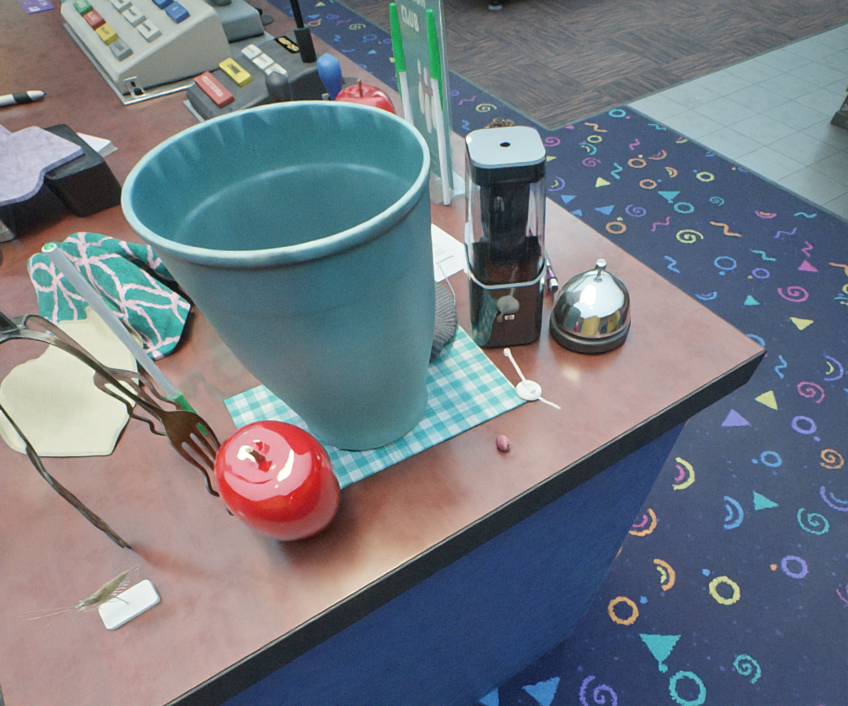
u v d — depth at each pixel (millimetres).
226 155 281
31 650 305
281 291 224
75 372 398
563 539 578
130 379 310
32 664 301
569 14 3297
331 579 325
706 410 1600
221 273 217
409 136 261
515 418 389
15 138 524
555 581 713
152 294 422
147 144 616
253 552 335
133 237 518
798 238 2042
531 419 388
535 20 3256
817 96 2656
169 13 671
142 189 246
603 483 510
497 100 2701
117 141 621
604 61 2924
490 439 379
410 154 269
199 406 401
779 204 2165
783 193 2207
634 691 1179
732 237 2054
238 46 754
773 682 1184
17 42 786
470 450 374
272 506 274
